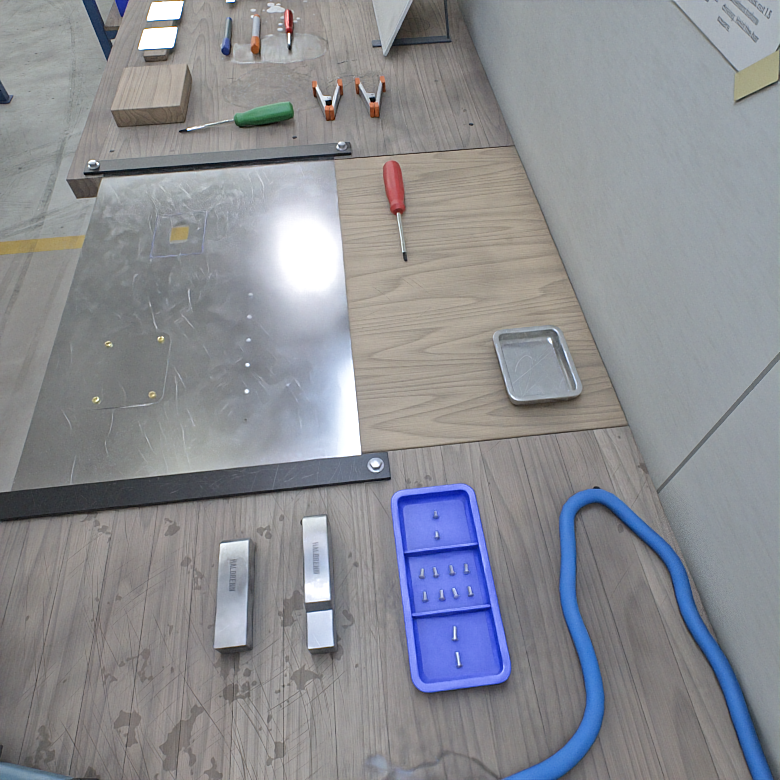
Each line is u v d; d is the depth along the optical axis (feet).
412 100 3.468
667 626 1.738
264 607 1.784
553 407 2.194
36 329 6.346
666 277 1.797
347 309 2.491
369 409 2.198
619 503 1.915
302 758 1.556
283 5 4.245
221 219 2.846
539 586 1.810
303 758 1.556
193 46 3.895
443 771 1.535
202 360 2.339
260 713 1.618
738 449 1.531
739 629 1.603
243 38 3.953
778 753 1.490
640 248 1.939
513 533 1.910
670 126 1.696
